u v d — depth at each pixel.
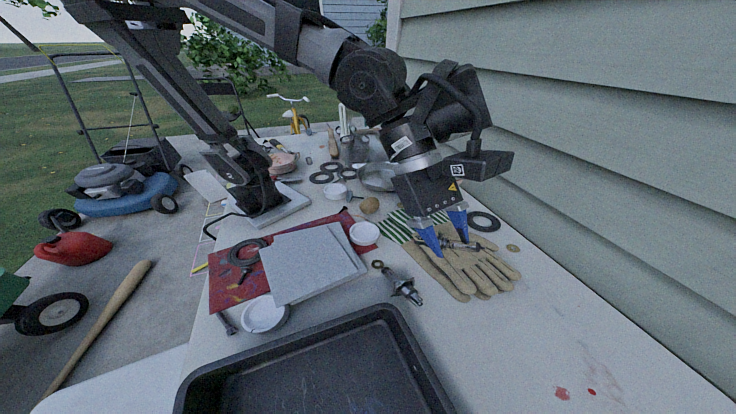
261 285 0.329
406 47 0.677
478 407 0.220
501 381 0.237
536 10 0.334
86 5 0.177
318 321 0.288
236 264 0.353
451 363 0.250
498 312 0.296
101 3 0.171
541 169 0.395
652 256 0.286
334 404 0.221
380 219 0.449
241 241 0.392
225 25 0.184
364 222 0.402
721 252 0.237
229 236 0.414
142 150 1.855
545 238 0.425
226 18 0.175
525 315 0.292
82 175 1.250
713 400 0.223
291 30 0.169
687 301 0.274
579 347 0.262
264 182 0.406
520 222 0.468
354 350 0.258
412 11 0.597
